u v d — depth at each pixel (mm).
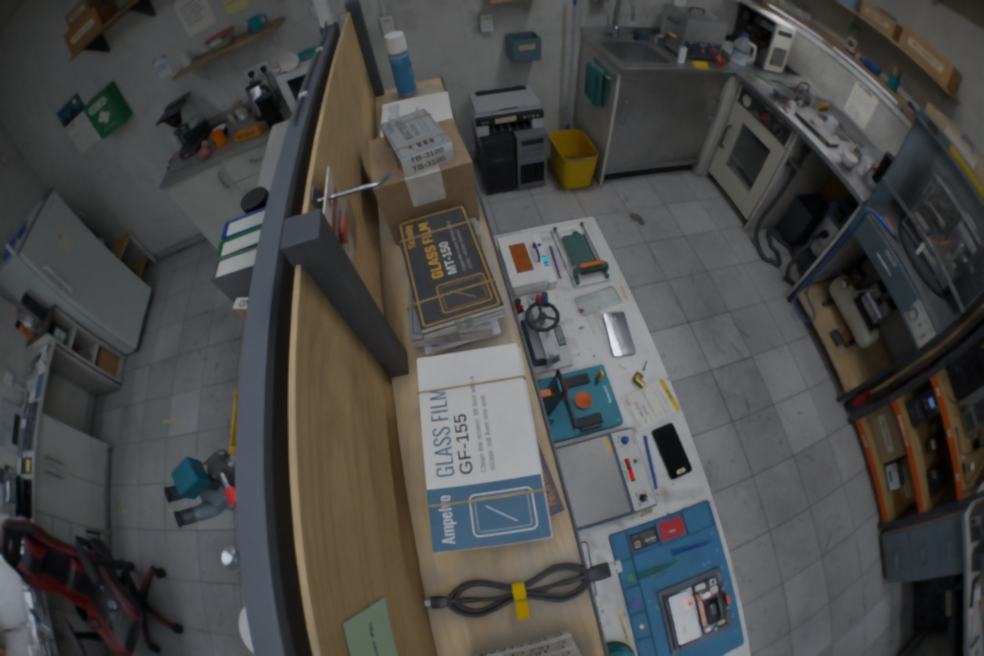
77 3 562
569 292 1206
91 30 787
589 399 1018
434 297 420
